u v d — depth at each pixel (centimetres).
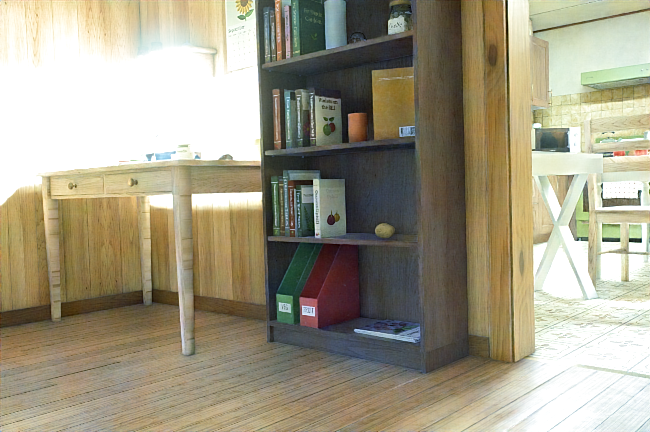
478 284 226.7
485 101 221.2
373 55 235.2
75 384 209.4
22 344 269.4
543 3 625.2
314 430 162.5
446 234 217.5
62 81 328.2
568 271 436.6
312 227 251.1
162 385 205.3
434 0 211.1
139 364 231.6
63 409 185.1
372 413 173.4
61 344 267.5
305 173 256.5
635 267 445.8
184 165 239.4
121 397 194.4
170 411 180.4
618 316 287.0
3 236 307.2
